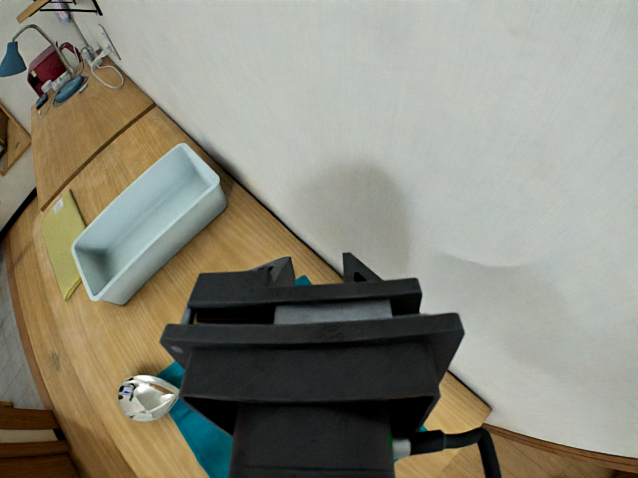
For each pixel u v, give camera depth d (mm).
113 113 673
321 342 87
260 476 62
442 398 352
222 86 259
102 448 1022
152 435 341
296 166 270
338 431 72
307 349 90
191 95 362
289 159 270
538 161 88
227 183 524
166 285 446
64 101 767
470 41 76
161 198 513
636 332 83
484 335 217
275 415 76
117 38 487
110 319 424
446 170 131
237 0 140
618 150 58
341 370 83
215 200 458
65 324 420
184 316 104
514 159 96
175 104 485
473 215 138
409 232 200
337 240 336
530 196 101
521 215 111
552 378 169
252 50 174
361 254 308
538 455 916
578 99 60
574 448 204
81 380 375
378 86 124
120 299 414
